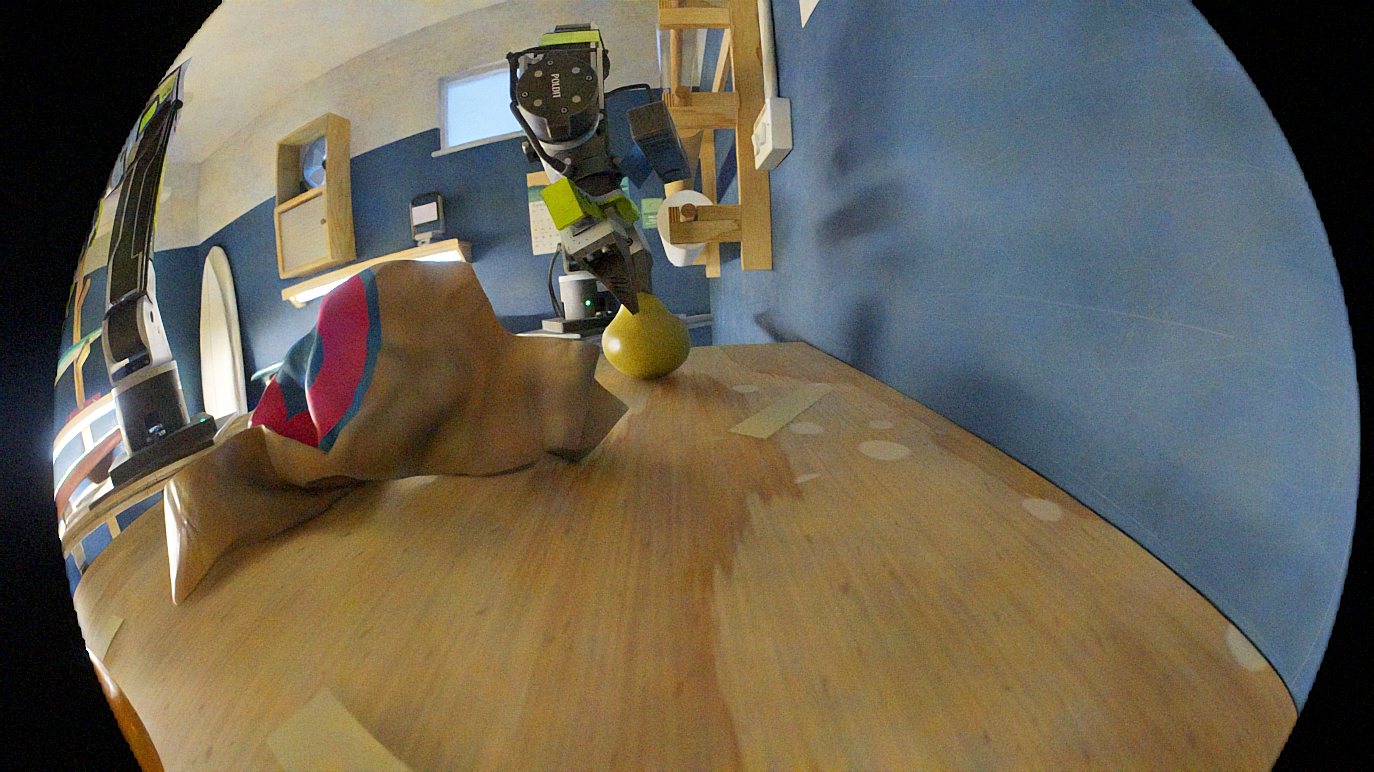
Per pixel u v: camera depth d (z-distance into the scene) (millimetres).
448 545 135
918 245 242
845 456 192
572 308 598
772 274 668
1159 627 69
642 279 372
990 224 171
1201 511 76
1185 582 79
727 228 633
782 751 67
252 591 97
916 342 264
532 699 79
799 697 79
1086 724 55
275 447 123
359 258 1740
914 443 202
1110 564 98
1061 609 87
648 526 146
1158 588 82
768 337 750
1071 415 139
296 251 1499
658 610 106
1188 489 82
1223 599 62
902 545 125
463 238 1788
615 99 1603
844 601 105
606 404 224
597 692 82
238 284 1629
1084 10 63
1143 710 51
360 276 159
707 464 192
